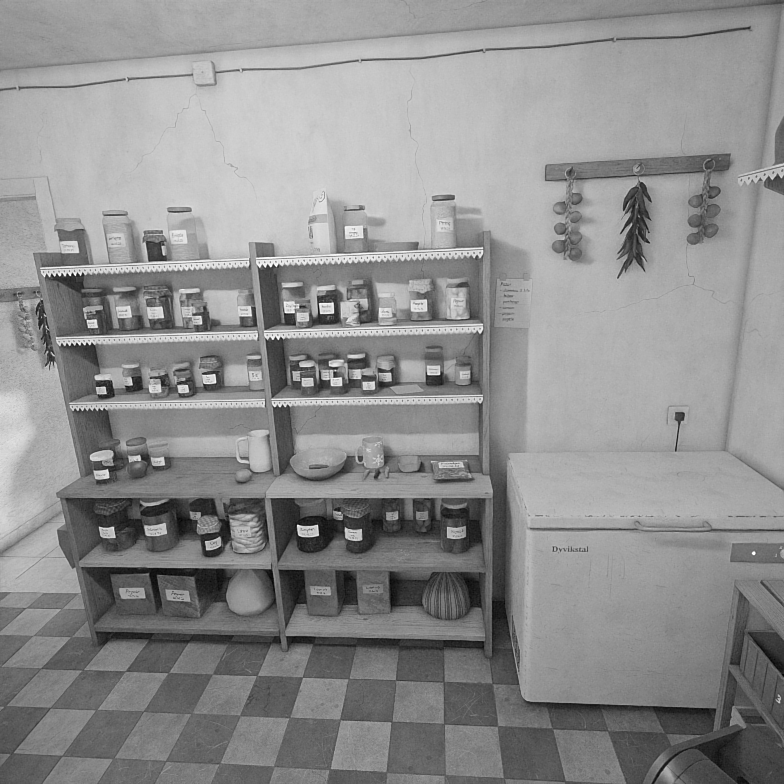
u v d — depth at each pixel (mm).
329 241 2051
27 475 3535
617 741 1871
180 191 2259
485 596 2205
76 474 4007
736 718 1728
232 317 2384
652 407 2322
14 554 3288
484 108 2073
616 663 1917
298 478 2272
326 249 2058
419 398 2148
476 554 2246
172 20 1813
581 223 2151
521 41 2002
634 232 2092
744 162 2042
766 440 2042
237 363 2440
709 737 454
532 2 1801
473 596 2504
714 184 2071
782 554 1734
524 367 2326
